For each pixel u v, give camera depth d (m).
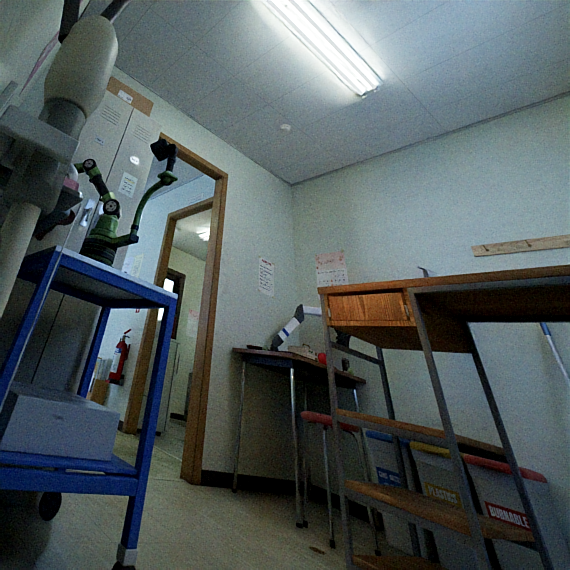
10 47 0.558
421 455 1.658
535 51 2.043
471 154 2.483
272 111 2.912
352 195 3.098
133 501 0.816
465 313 1.537
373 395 2.210
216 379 2.161
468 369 1.923
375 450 1.808
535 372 1.725
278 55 2.440
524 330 1.829
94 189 1.703
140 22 2.452
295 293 3.025
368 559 1.160
